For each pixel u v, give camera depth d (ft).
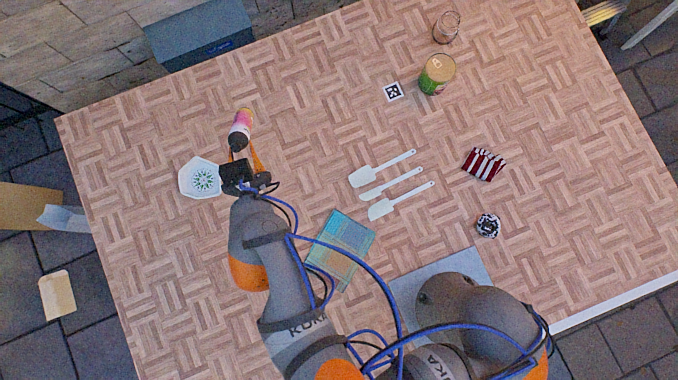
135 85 6.236
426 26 4.564
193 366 4.037
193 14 5.124
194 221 4.249
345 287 4.102
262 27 6.212
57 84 5.457
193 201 4.280
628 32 7.360
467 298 2.932
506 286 4.142
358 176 4.271
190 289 4.146
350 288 4.143
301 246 4.207
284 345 2.284
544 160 4.333
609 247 4.197
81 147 4.369
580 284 4.143
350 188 4.295
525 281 4.149
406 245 4.205
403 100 4.437
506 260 4.180
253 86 4.466
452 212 4.254
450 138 4.372
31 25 4.380
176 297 4.135
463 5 4.599
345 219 4.191
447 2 4.605
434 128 4.389
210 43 5.114
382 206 4.233
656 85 7.211
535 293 4.131
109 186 4.306
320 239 4.162
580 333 6.598
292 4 6.014
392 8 4.597
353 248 4.162
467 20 4.572
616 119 4.397
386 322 4.093
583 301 4.118
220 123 4.405
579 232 4.220
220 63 4.506
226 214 4.258
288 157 4.347
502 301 2.772
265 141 4.373
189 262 4.186
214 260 4.189
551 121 4.397
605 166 4.322
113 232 4.234
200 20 5.112
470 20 4.572
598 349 6.562
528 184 4.296
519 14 4.581
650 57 7.298
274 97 4.446
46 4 4.208
